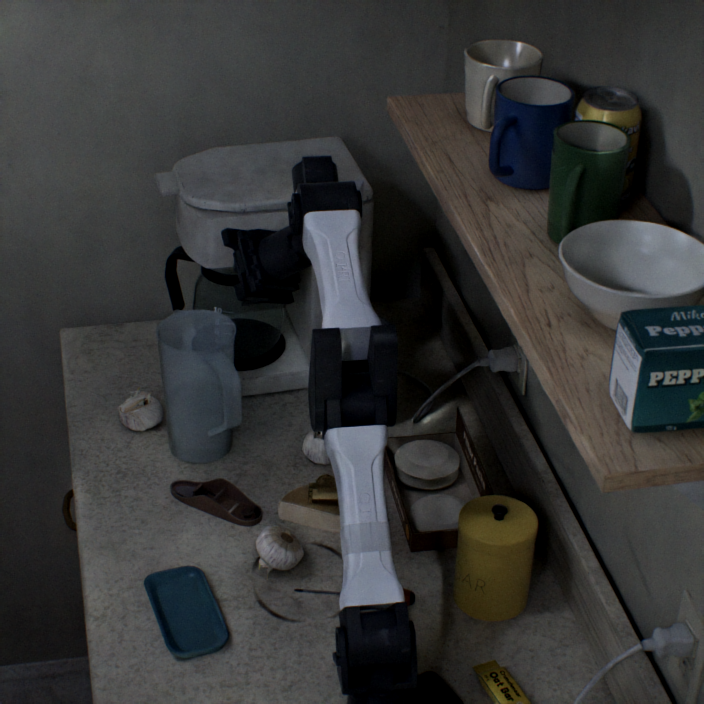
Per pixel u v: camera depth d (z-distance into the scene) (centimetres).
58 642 271.8
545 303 133.6
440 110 169.7
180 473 199.4
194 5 211.5
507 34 193.3
